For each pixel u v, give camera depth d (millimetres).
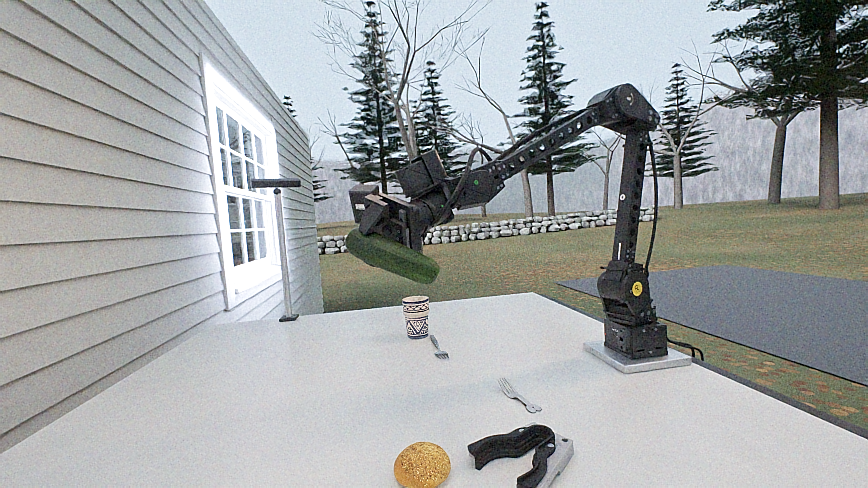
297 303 3675
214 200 1934
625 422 589
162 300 1411
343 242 14814
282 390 794
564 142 727
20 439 831
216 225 1939
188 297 1598
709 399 640
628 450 521
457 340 1040
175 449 600
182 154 1649
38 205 926
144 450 604
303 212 4373
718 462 485
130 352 1207
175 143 1605
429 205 601
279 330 1271
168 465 559
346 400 728
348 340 1108
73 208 1032
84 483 531
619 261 805
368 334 1154
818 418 565
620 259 811
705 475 464
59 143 999
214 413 712
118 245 1198
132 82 1333
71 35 1074
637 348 786
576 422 599
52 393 915
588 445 538
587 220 16241
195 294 1661
